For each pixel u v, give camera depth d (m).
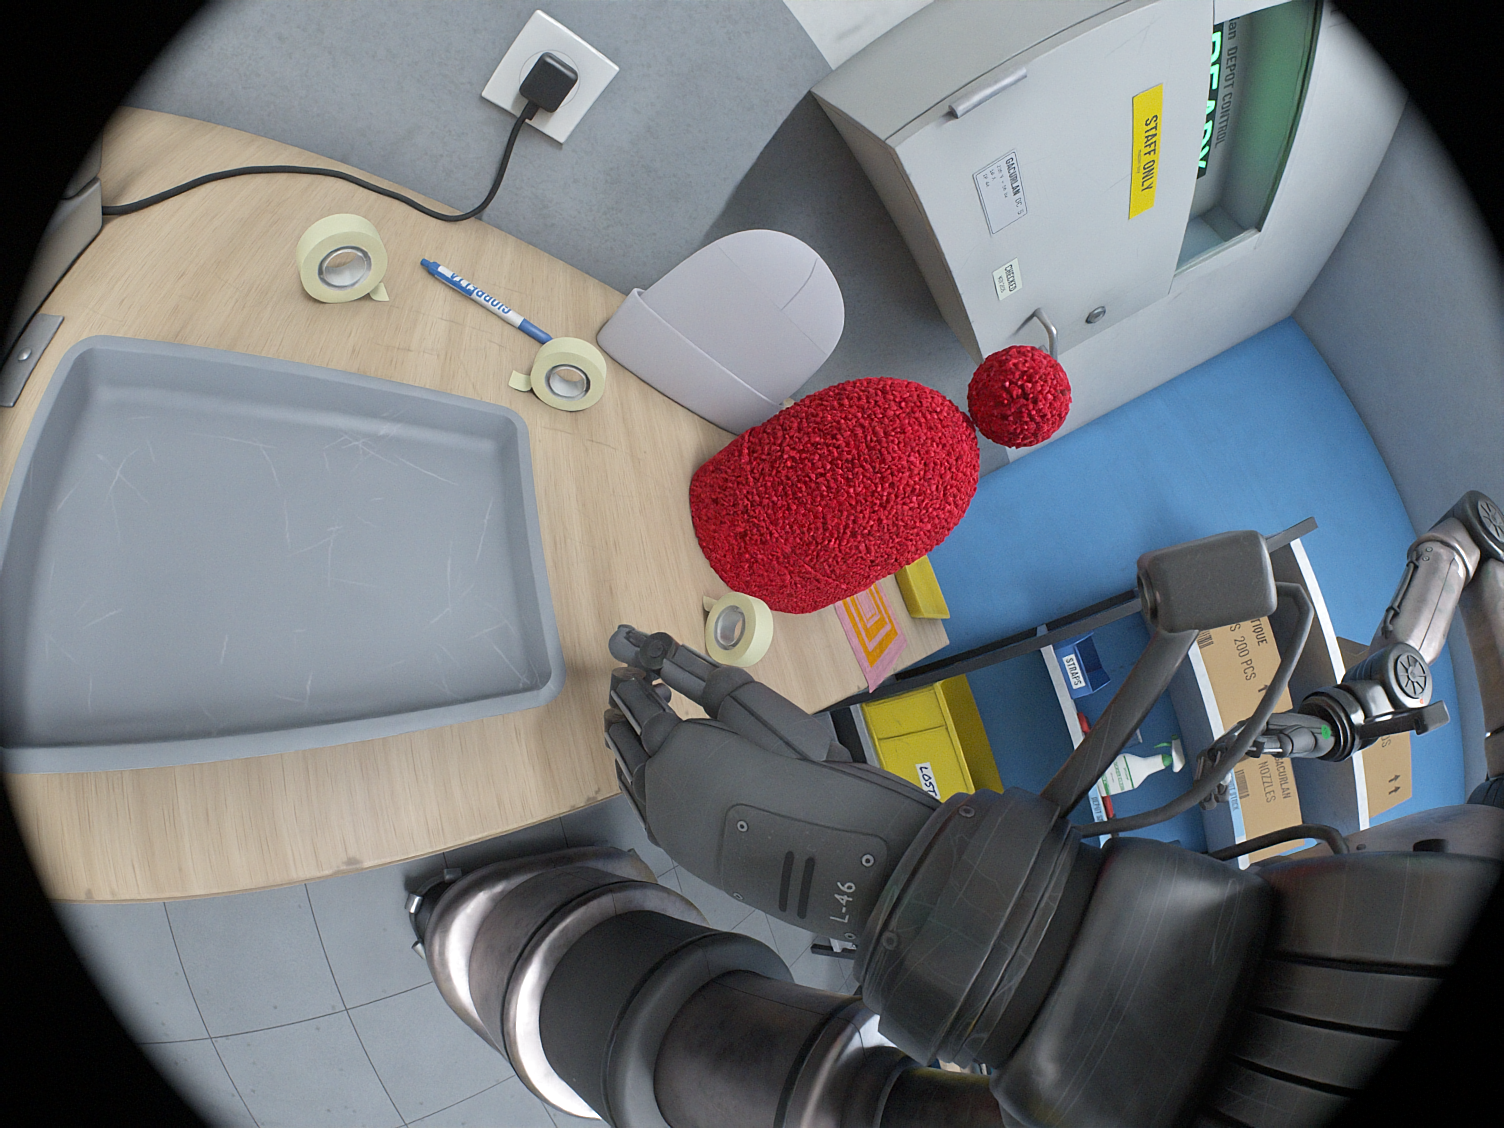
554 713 0.200
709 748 0.101
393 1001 0.417
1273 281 0.558
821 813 0.085
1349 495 0.629
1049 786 0.073
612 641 0.141
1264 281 0.560
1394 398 0.421
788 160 0.326
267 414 0.122
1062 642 1.033
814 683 0.400
